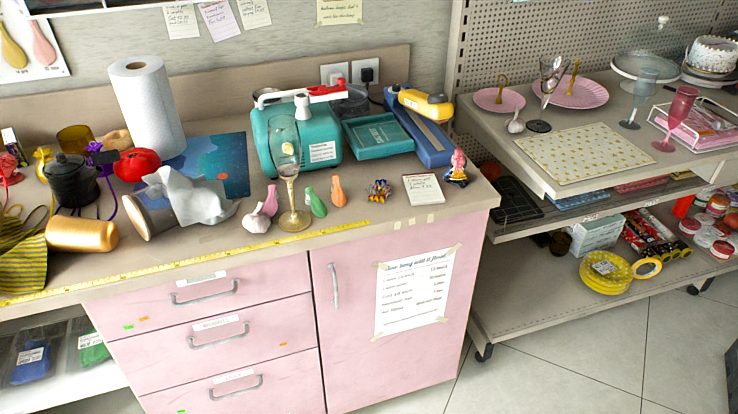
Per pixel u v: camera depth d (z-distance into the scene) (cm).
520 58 158.2
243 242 102.7
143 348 110.5
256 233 104.8
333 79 143.2
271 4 130.4
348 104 132.3
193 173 121.4
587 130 140.6
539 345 187.8
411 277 125.5
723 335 191.0
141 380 116.9
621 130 141.3
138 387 118.1
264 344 123.3
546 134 139.0
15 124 126.3
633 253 201.6
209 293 106.6
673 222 216.2
